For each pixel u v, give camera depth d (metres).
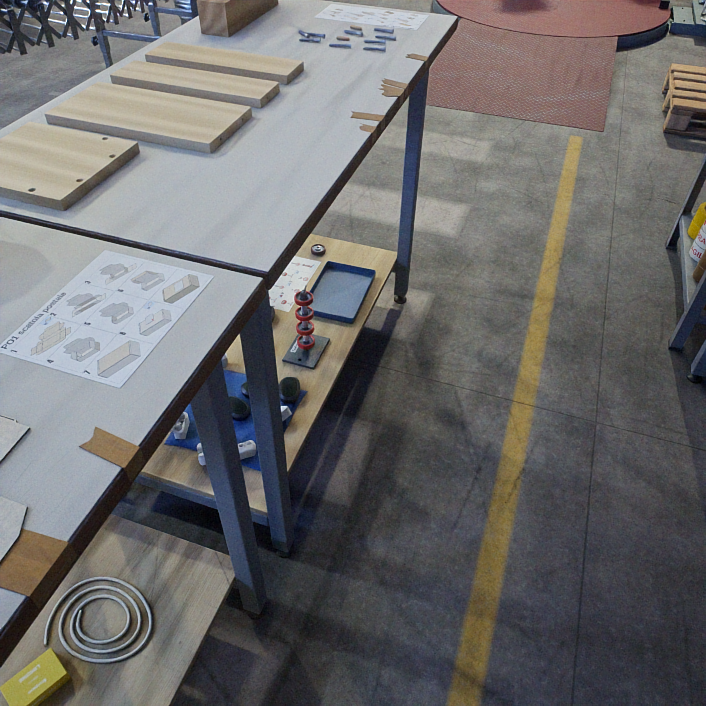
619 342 1.976
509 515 1.523
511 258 2.297
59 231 0.833
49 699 1.055
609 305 2.108
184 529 1.485
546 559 1.441
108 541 1.266
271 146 1.019
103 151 0.961
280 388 1.539
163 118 1.049
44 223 0.855
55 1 2.096
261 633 1.313
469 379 1.851
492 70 3.548
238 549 1.120
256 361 0.982
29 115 1.093
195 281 0.758
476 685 1.245
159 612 1.163
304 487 1.574
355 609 1.352
